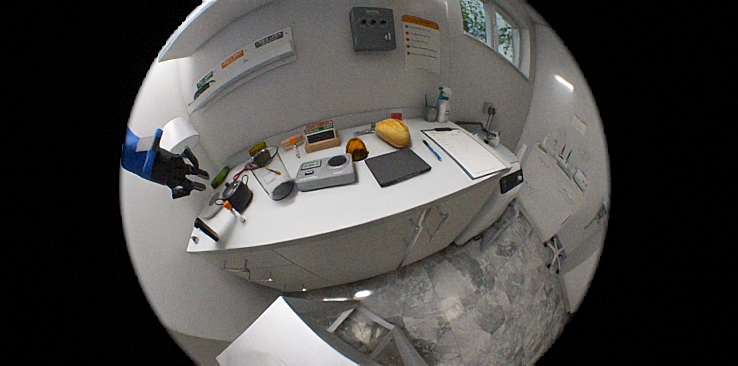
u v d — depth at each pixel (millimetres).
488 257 833
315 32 290
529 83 495
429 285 814
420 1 203
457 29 303
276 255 326
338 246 360
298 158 467
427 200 288
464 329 480
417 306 717
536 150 677
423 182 327
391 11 229
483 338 347
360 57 412
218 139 418
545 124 580
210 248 215
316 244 324
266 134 518
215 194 362
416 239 503
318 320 683
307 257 371
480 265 811
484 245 809
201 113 286
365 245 400
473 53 402
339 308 360
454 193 298
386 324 573
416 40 373
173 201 185
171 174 94
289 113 497
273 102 439
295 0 143
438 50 409
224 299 279
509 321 331
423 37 360
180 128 134
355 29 280
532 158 755
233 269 277
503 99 647
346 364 86
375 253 479
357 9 214
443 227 517
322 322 674
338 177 324
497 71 471
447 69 488
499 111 730
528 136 915
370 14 237
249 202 334
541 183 677
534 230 798
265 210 308
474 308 576
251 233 259
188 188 150
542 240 648
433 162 379
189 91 174
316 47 340
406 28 327
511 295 498
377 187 330
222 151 465
